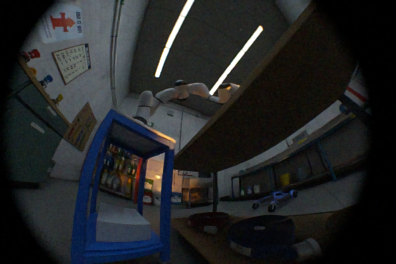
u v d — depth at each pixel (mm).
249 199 1541
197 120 4071
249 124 327
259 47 1416
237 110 274
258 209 724
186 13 933
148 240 180
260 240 94
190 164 794
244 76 2608
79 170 924
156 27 1296
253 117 291
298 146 757
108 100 1906
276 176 1282
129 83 2932
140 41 1621
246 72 2438
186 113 4019
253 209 803
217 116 320
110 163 1559
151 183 1836
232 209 1148
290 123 279
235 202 1675
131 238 147
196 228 396
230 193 2483
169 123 3368
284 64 95
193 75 2924
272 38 922
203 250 158
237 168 2676
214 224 384
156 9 768
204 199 2155
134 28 1017
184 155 610
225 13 808
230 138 421
